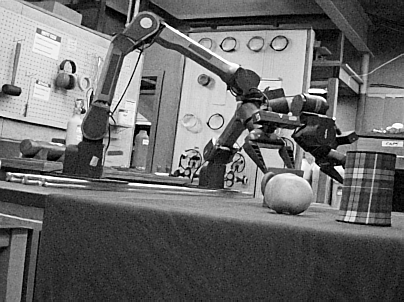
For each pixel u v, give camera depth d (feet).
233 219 2.191
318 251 1.996
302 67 16.177
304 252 2.021
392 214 5.138
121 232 2.402
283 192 3.070
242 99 4.342
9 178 3.687
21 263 7.448
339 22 18.256
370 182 2.700
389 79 22.166
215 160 5.937
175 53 18.227
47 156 8.375
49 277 2.562
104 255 2.430
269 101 4.372
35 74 9.753
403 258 1.854
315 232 2.021
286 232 2.067
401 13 20.999
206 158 5.945
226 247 2.166
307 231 2.034
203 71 17.682
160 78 18.309
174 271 2.259
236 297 2.120
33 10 9.999
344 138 4.410
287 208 3.085
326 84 19.259
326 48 19.692
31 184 3.623
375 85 22.420
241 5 25.681
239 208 3.316
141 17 4.166
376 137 8.475
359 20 20.602
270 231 2.096
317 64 19.483
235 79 4.330
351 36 19.730
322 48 19.572
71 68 10.944
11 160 7.913
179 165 17.333
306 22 20.015
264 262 2.088
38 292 2.584
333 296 1.949
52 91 10.534
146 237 2.341
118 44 4.174
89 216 2.494
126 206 2.421
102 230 2.451
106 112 4.086
